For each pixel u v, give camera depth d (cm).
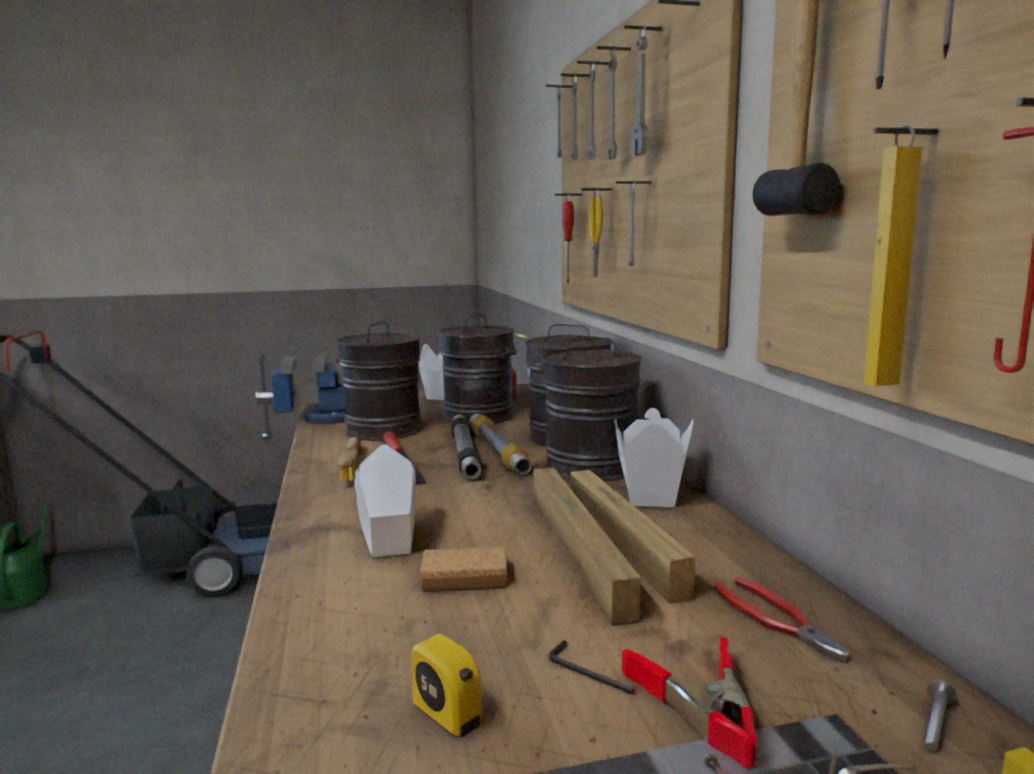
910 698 68.0
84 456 299.1
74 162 277.7
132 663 224.5
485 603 86.7
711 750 61.5
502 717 66.2
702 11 110.1
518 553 100.2
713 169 109.8
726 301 111.0
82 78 272.9
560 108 171.7
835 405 88.3
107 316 290.8
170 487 309.8
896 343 71.2
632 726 64.7
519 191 238.0
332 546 103.3
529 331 235.6
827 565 91.5
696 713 63.0
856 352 81.2
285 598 88.6
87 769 179.8
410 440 156.3
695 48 112.9
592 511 108.1
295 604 87.2
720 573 93.4
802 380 94.5
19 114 270.3
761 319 99.5
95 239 284.6
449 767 60.1
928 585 75.2
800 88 81.3
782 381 98.9
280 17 284.9
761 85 99.4
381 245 311.4
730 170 106.9
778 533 101.8
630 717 66.0
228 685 212.7
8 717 199.9
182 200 289.3
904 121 72.3
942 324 69.2
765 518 104.8
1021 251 60.6
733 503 113.6
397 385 155.8
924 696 68.3
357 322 315.2
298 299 307.3
